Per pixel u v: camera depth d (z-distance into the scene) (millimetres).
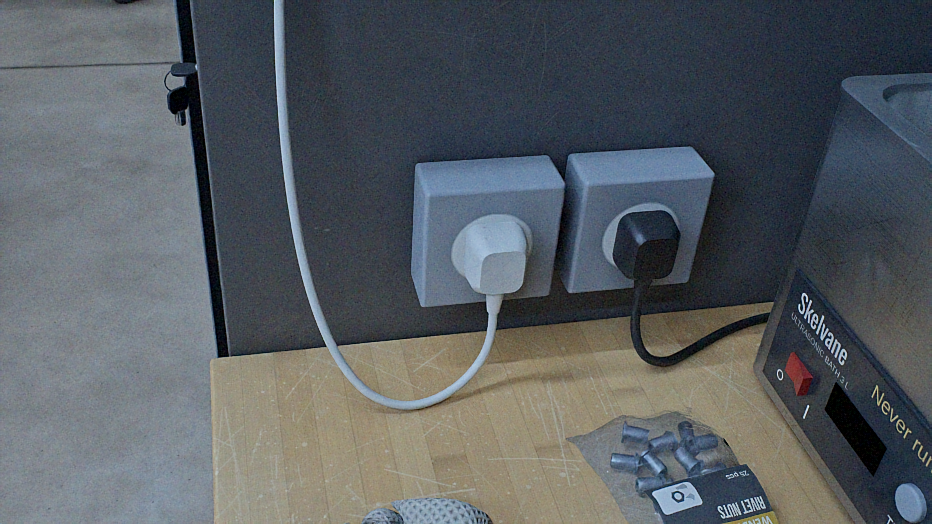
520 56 542
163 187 2507
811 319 549
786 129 616
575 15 534
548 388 616
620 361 641
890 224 478
